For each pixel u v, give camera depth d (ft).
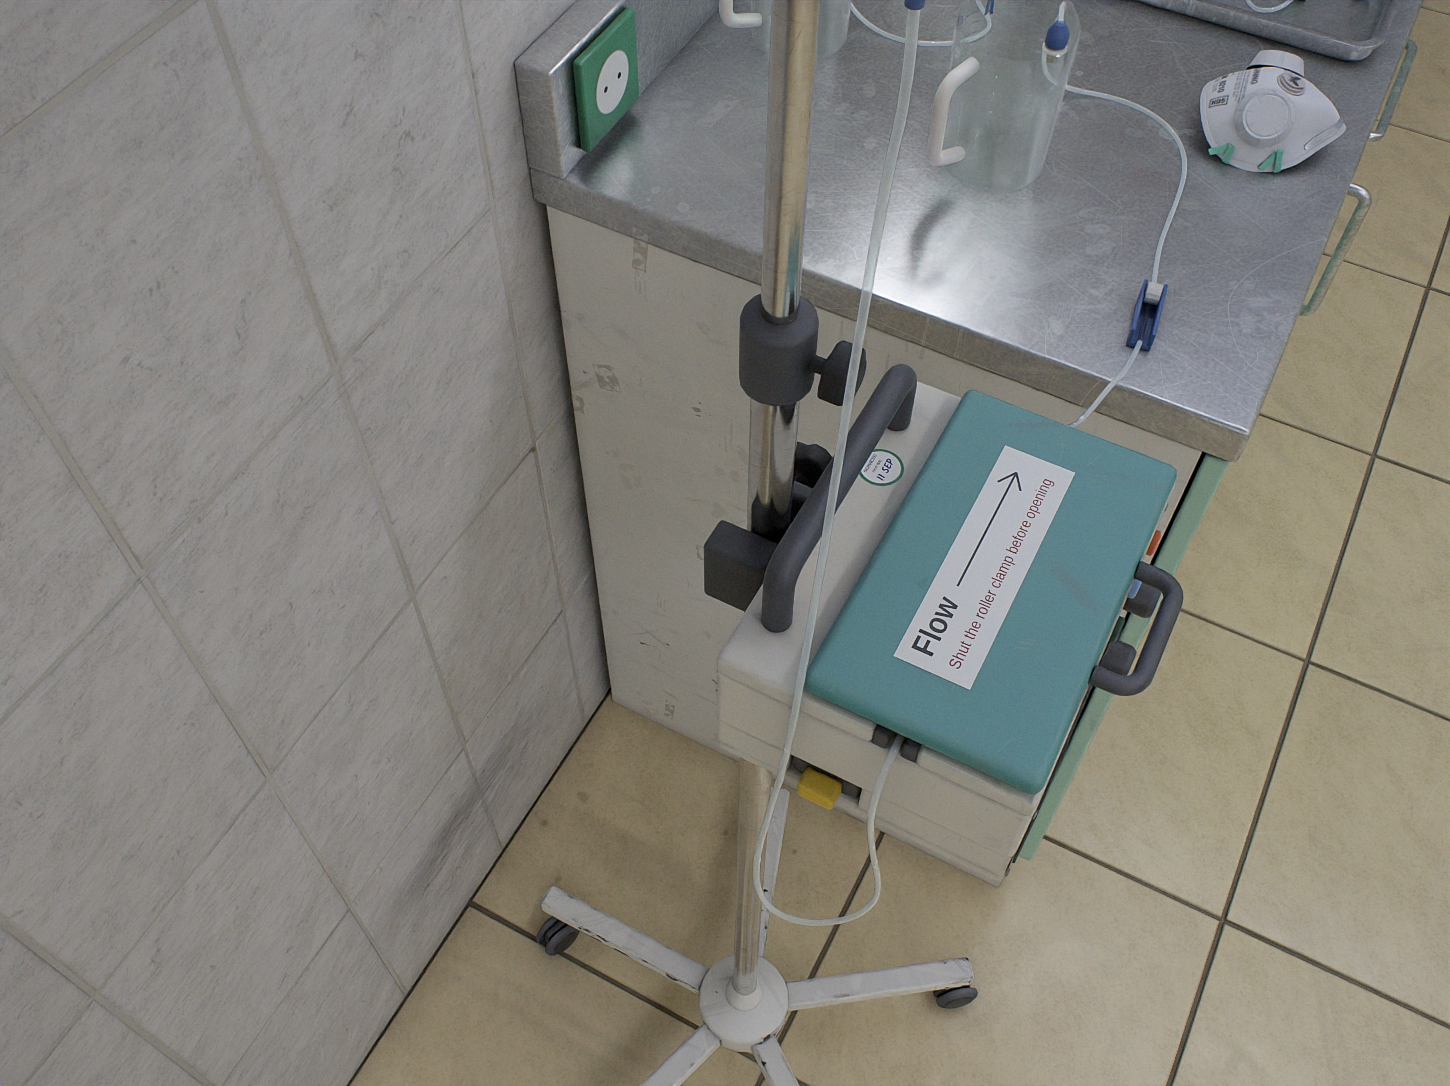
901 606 2.192
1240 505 6.659
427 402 3.607
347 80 2.799
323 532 3.399
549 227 3.745
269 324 2.883
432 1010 5.219
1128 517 2.299
